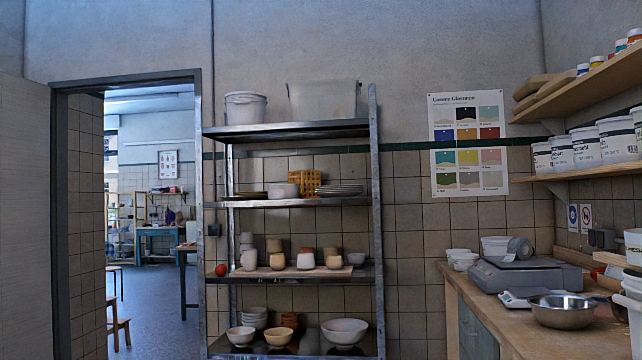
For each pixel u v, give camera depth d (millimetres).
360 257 2254
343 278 1977
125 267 8543
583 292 1468
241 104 2202
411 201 2398
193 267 8342
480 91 2369
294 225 2483
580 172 1472
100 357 3235
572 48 1980
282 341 2063
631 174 1549
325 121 2021
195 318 4621
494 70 2365
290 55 2531
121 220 9278
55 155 2738
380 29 2464
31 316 2457
